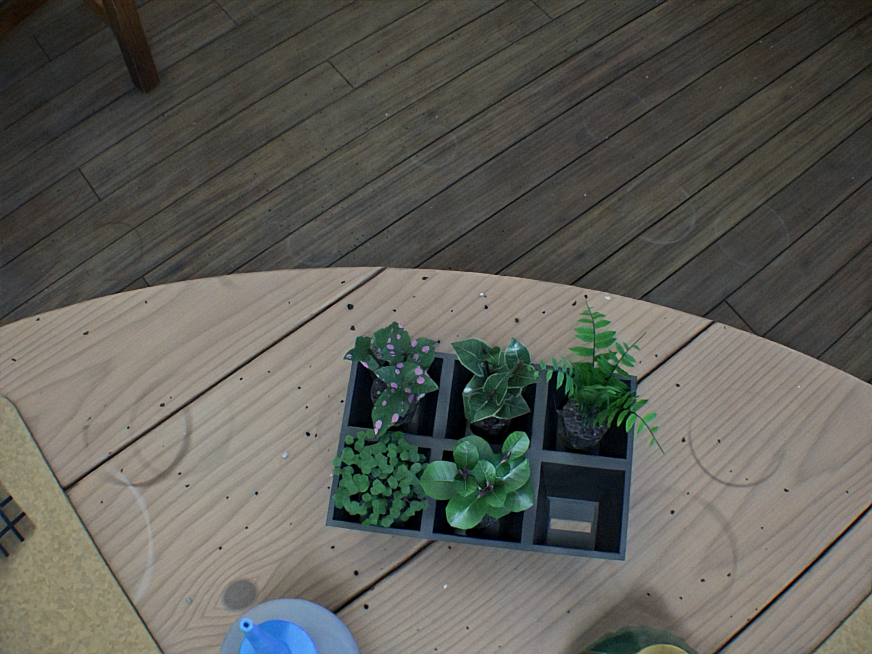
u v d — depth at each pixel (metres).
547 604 0.551
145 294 0.623
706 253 1.667
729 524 0.569
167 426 0.589
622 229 1.682
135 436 0.587
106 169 1.721
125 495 0.572
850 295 1.640
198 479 0.577
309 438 0.588
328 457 0.584
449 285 0.628
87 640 0.532
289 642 0.412
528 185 1.713
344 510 0.549
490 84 1.797
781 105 1.794
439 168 1.725
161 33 1.843
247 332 0.613
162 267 1.645
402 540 0.565
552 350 0.611
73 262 1.649
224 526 0.567
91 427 0.588
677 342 0.614
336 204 1.699
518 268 1.651
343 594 0.552
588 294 0.626
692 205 1.703
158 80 1.788
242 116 1.765
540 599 0.552
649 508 0.573
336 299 0.625
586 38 1.844
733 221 1.693
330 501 0.536
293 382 0.601
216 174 1.718
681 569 0.559
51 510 0.561
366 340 0.540
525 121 1.766
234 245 1.662
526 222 1.685
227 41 1.834
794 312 1.626
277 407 0.595
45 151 1.737
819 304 1.633
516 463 0.509
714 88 1.805
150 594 0.550
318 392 0.599
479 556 0.562
